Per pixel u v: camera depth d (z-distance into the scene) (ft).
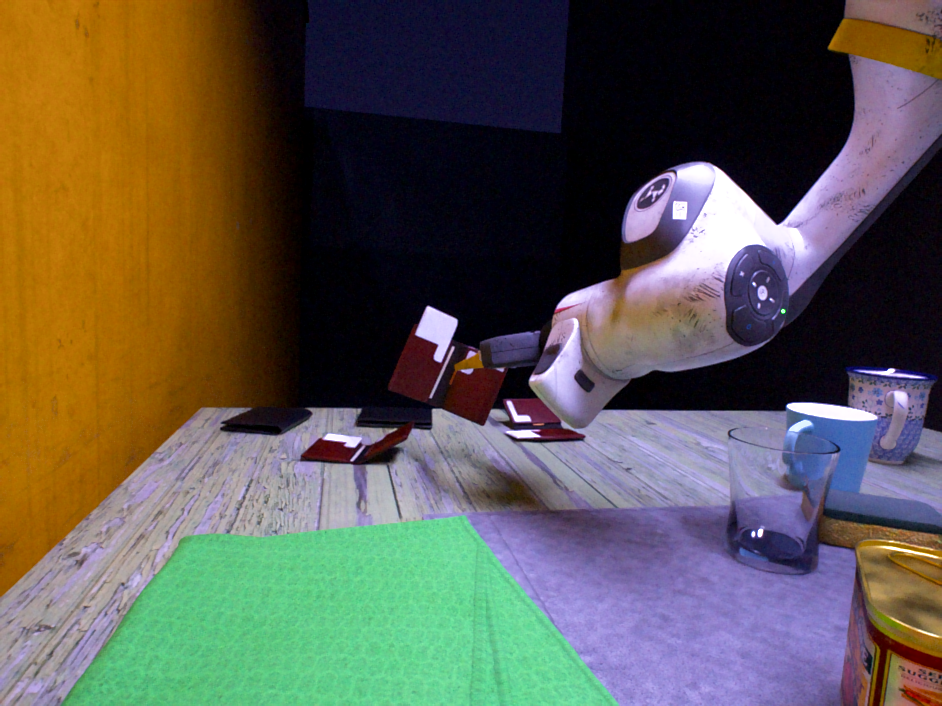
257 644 1.081
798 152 9.971
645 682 1.075
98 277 2.071
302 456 2.271
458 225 19.707
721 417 3.480
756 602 1.375
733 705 1.027
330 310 19.203
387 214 19.206
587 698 0.984
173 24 2.897
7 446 1.521
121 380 2.319
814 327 9.542
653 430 3.072
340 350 19.416
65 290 1.822
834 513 1.697
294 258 11.237
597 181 17.746
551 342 1.745
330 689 0.950
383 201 19.133
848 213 1.635
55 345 1.767
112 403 2.232
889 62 1.403
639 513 1.885
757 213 1.624
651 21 14.864
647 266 1.570
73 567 1.405
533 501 1.982
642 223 1.602
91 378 2.034
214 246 3.987
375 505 1.878
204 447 2.394
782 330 10.225
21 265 1.566
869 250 8.589
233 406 4.900
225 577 1.296
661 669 1.114
